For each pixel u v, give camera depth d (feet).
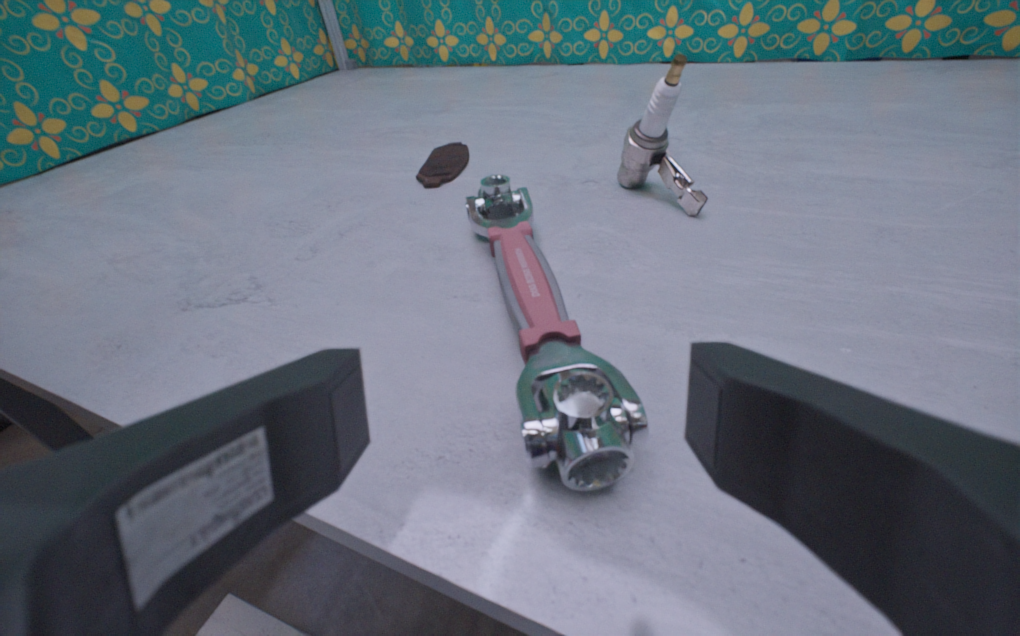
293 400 0.271
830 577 0.487
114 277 1.151
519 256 0.872
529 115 1.935
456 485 0.612
